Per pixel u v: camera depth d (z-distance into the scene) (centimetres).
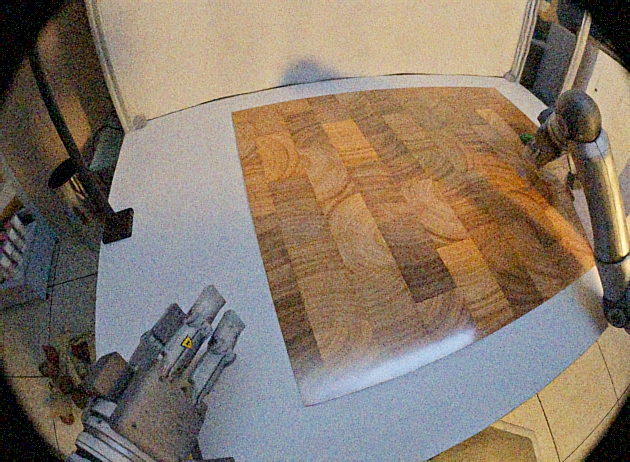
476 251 44.3
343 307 39.4
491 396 31.4
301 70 71.7
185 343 20.6
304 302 39.8
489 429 64.6
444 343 36.1
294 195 50.6
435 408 31.3
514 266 42.5
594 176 27.7
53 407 72.9
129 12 43.6
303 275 42.1
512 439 61.4
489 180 53.7
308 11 58.8
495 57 80.4
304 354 35.7
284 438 29.6
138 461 12.3
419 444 28.7
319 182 52.3
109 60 48.1
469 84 79.8
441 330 37.1
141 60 54.4
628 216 33.5
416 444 28.8
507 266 42.6
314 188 51.5
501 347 35.3
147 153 58.9
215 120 64.9
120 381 16.0
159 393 16.1
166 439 14.5
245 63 65.6
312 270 42.5
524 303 38.7
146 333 24.7
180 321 28.3
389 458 27.9
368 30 66.3
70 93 84.2
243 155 56.7
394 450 28.5
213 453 27.8
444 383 33.2
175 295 40.1
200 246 45.0
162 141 61.2
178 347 20.0
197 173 54.4
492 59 80.7
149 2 44.1
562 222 48.0
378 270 42.5
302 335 37.1
